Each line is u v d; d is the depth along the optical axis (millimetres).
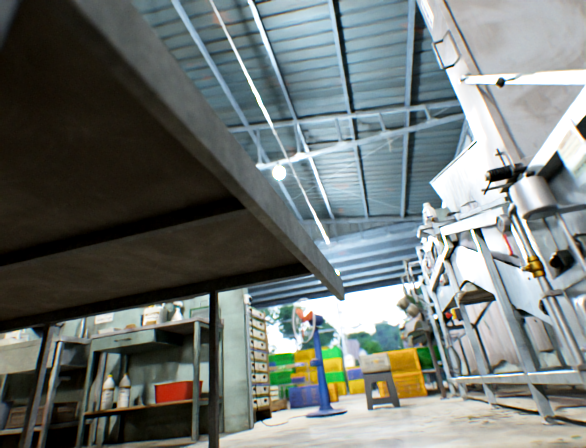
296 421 2882
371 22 4563
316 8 4427
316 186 8631
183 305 3213
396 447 1233
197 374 2458
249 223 1039
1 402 3012
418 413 2352
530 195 897
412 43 4641
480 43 1534
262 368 3685
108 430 2913
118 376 3094
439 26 1492
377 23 4549
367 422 2165
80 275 1272
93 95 566
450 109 5847
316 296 14321
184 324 2691
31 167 709
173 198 871
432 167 7445
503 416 1709
